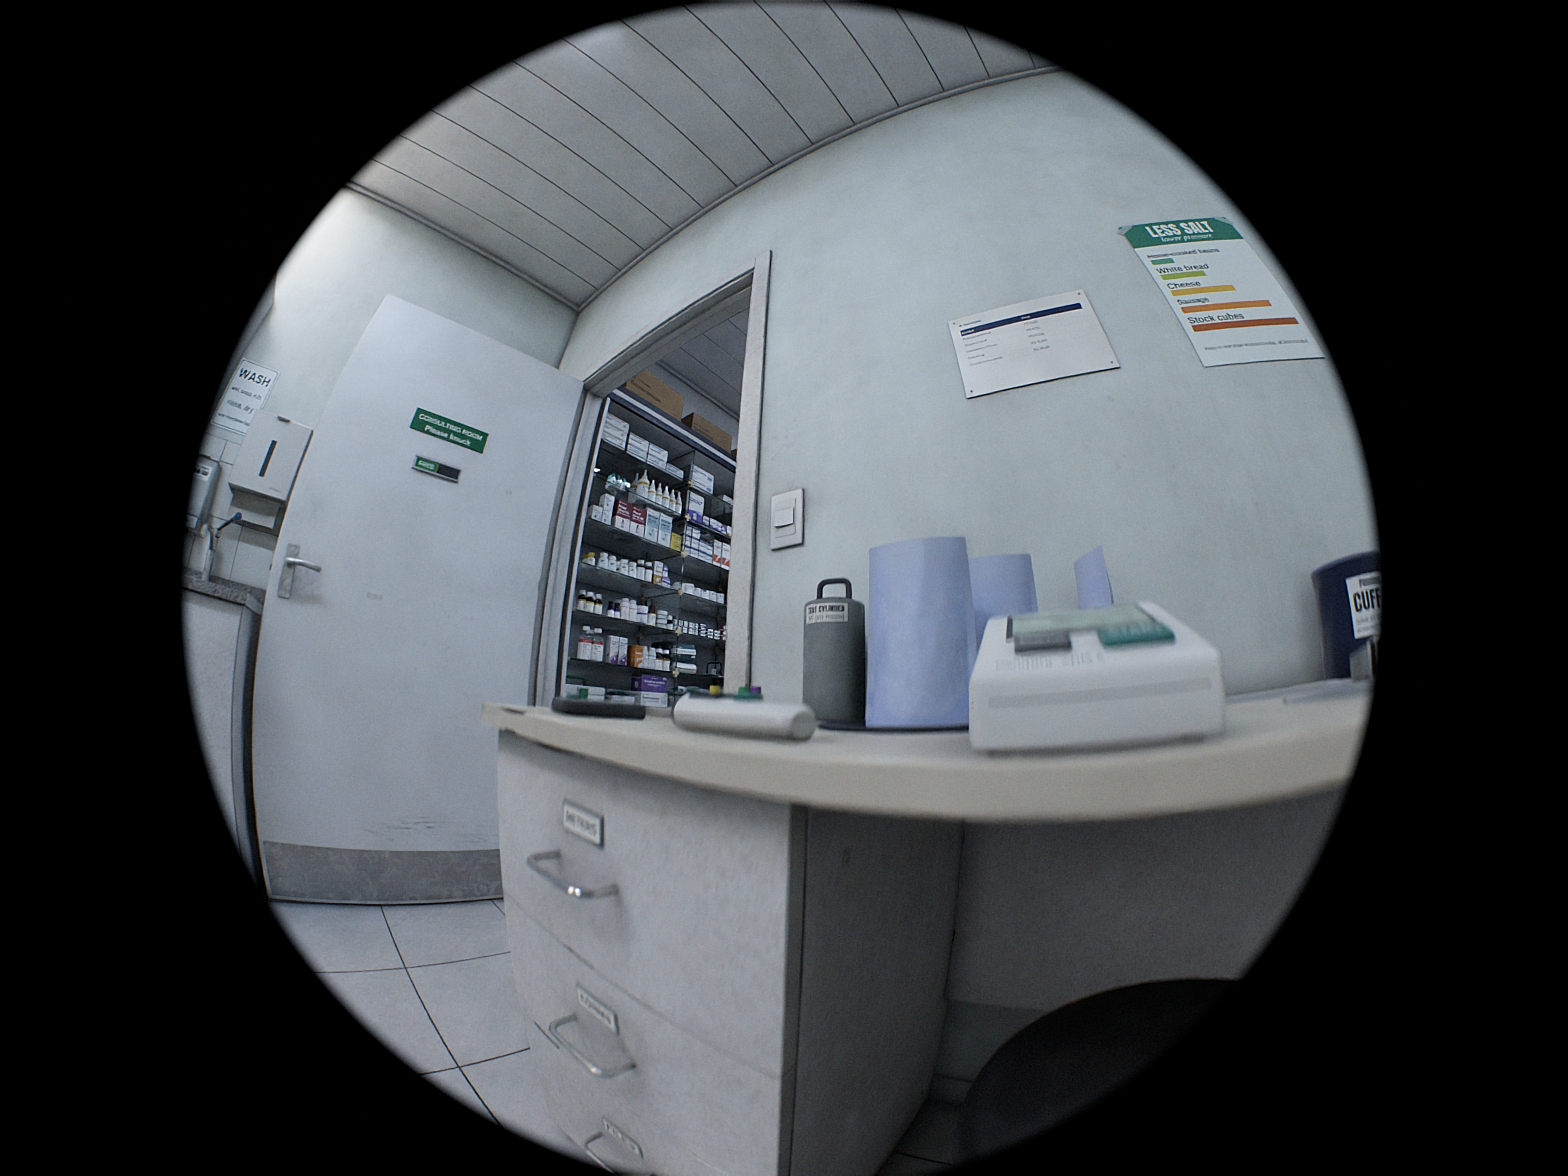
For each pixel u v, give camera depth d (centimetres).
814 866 24.2
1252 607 40.9
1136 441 55.0
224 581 73.0
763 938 21.9
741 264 127.4
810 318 101.7
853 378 89.8
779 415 99.8
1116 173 56.9
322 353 101.1
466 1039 46.2
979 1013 48.3
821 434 91.5
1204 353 47.5
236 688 56.5
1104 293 59.6
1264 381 40.5
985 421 71.2
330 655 88.9
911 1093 38.3
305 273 83.7
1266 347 39.4
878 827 32.1
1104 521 57.0
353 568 97.5
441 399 122.3
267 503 86.1
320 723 82.8
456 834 110.3
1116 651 15.8
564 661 163.8
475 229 144.0
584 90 88.8
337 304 101.6
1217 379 46.3
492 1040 49.1
